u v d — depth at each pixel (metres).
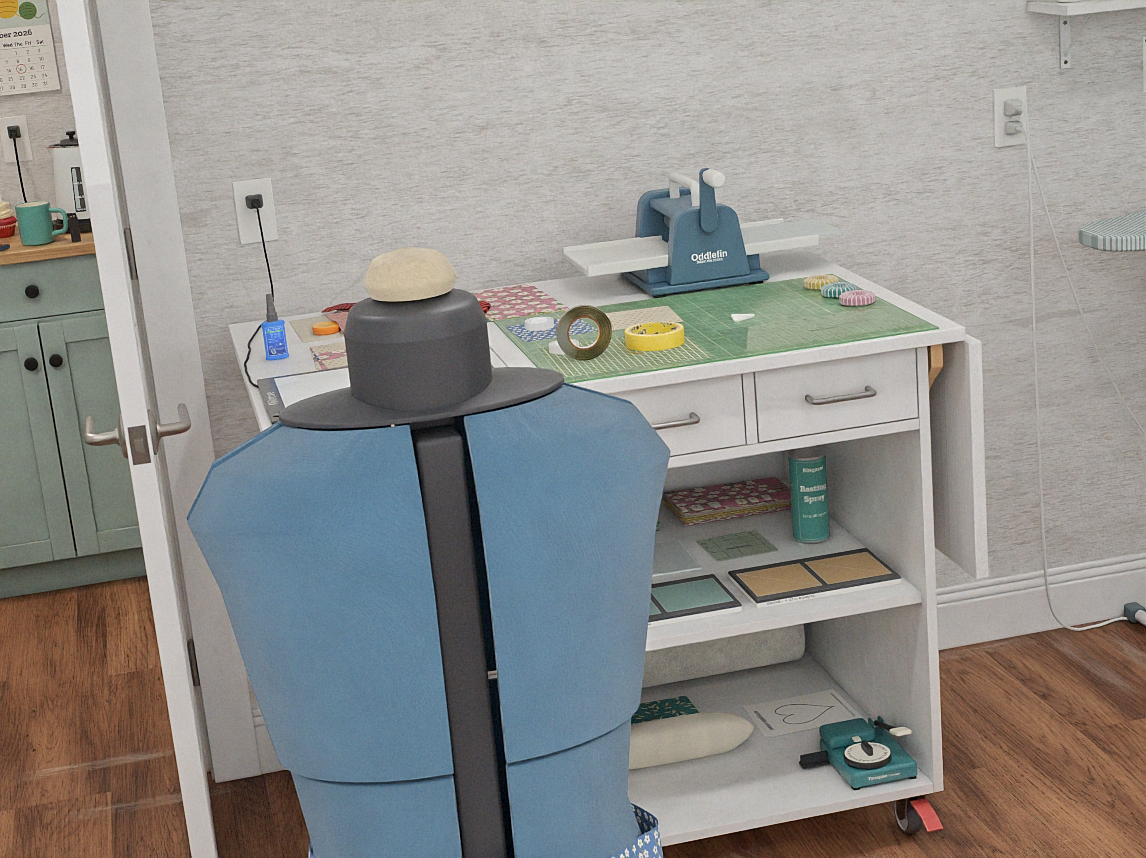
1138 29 3.870
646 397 2.990
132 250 3.510
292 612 1.375
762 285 3.450
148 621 4.678
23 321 4.721
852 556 3.364
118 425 2.771
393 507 1.359
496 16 3.567
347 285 3.629
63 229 4.723
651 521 1.450
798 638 3.763
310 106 3.530
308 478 1.359
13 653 4.555
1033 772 3.549
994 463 4.043
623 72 3.649
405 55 3.546
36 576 4.930
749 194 3.768
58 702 4.253
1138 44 3.878
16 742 4.070
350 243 3.611
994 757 3.619
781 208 3.791
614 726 1.465
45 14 4.910
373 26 3.519
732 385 3.018
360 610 1.368
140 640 4.564
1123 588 4.177
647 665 3.702
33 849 3.603
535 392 1.404
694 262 3.428
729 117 3.719
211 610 3.709
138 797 3.772
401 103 3.567
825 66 3.738
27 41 4.917
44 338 4.725
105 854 3.559
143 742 4.014
